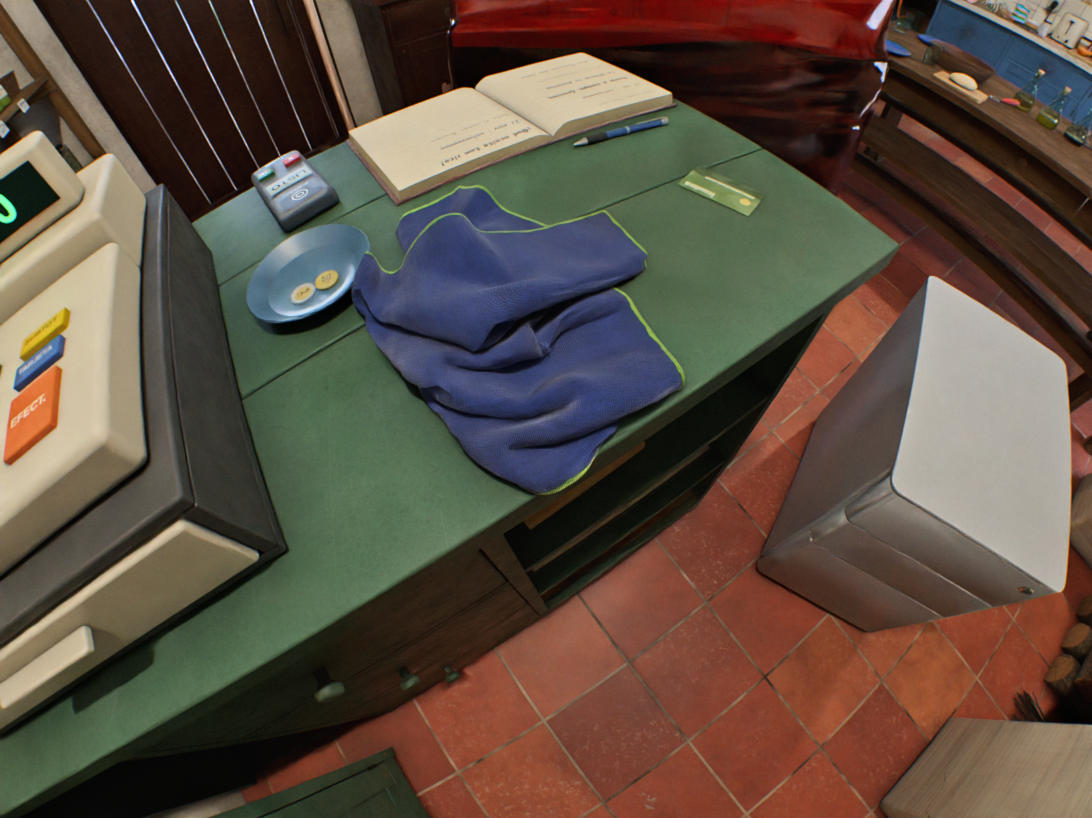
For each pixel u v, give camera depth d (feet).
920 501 1.872
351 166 1.668
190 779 2.269
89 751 0.665
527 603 2.591
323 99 5.671
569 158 1.602
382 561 0.923
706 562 3.808
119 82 3.660
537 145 1.641
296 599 0.880
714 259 1.320
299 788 1.828
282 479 1.015
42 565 0.545
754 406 2.277
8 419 0.526
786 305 1.231
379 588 0.895
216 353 1.079
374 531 0.955
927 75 3.766
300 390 1.136
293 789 1.781
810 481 3.413
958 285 5.419
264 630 0.844
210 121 4.841
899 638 3.347
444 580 1.347
